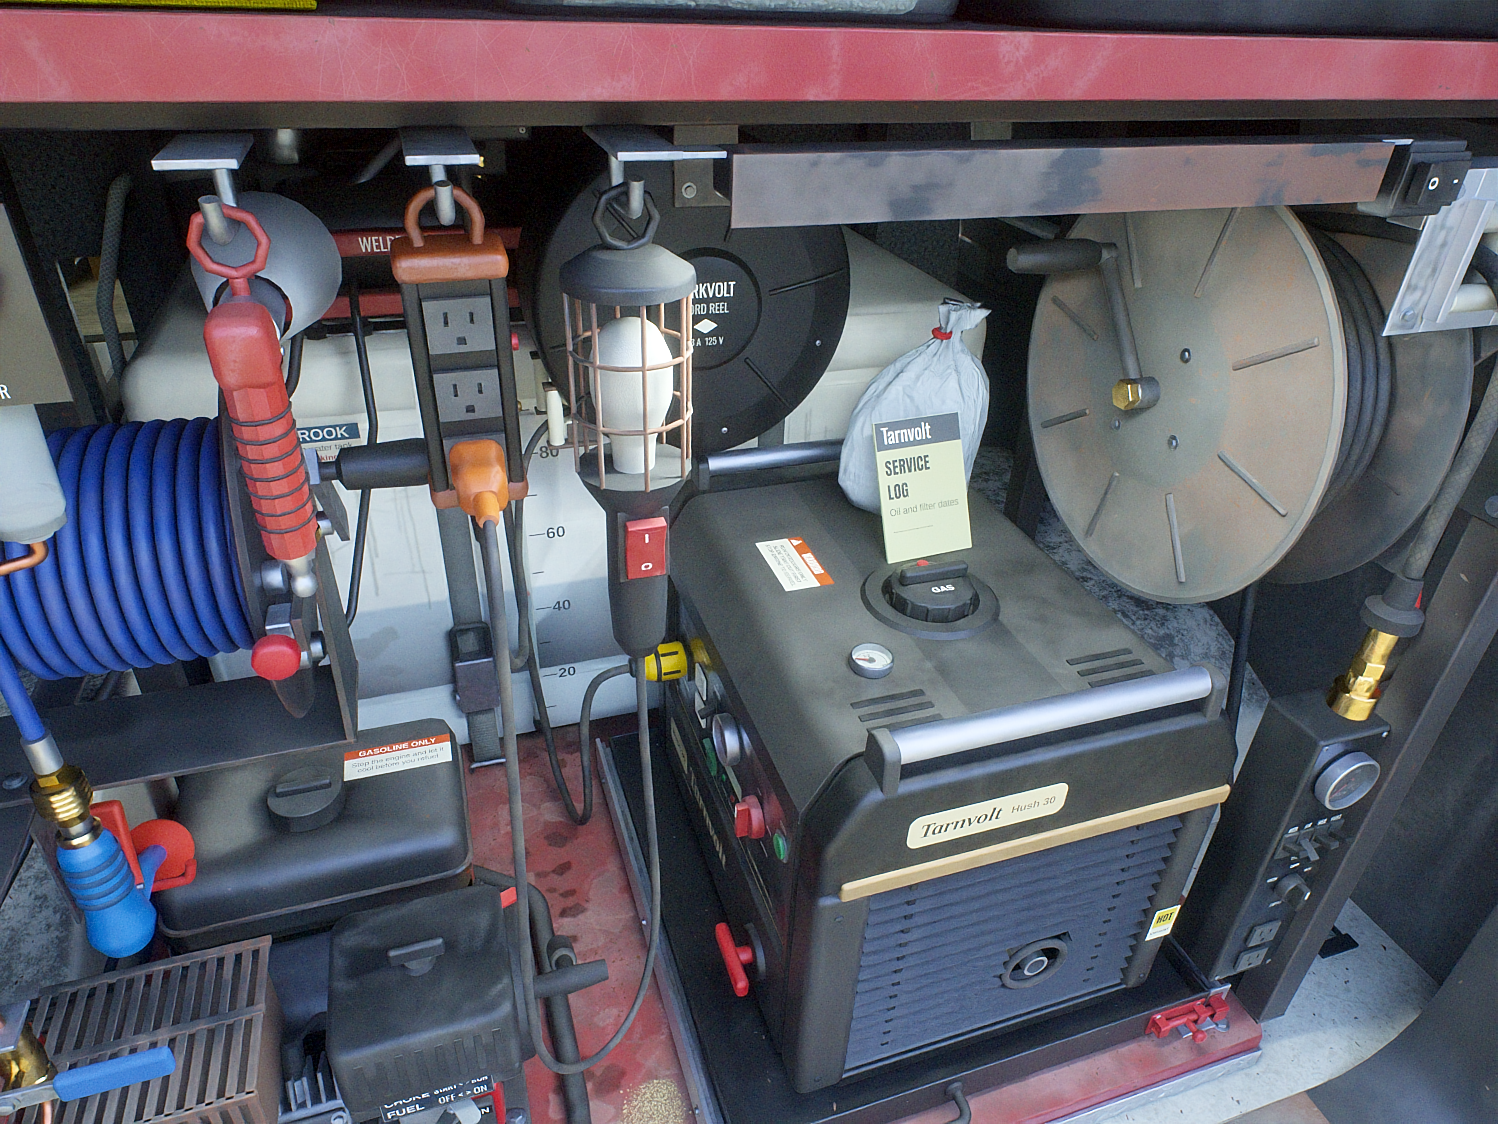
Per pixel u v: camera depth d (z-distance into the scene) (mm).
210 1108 652
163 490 577
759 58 396
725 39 388
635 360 506
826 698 837
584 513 1291
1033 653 903
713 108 486
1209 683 822
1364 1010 1179
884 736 742
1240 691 1089
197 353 1059
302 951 889
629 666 1149
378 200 1093
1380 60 492
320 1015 787
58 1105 657
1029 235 1781
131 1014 706
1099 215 920
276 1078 738
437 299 478
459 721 1387
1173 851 942
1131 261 883
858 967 858
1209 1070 1079
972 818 794
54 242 1503
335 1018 711
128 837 702
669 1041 1061
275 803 867
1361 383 763
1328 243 797
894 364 1071
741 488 1168
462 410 516
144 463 583
